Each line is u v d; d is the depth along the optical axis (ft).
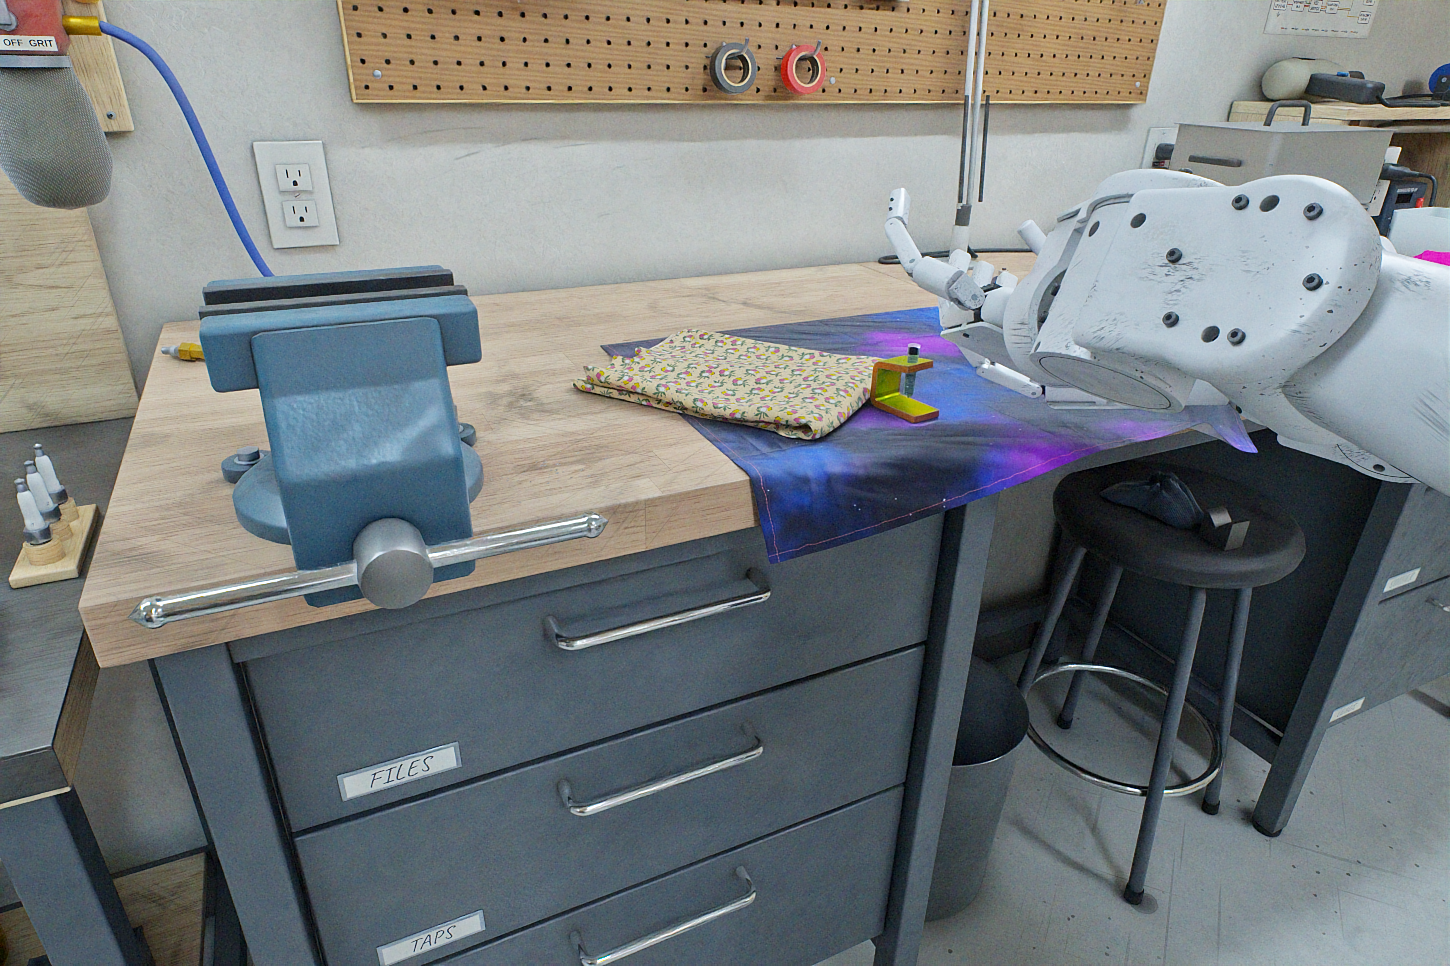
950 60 4.147
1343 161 4.227
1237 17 4.922
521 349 3.038
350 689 2.109
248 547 1.807
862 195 4.324
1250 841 4.916
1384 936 4.396
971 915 4.449
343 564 1.364
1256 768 5.429
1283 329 1.038
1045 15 4.276
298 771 2.137
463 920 2.569
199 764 1.940
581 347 3.074
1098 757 5.483
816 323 3.403
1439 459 0.972
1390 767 5.464
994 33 4.192
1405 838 4.961
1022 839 4.891
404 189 3.414
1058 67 4.433
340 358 1.379
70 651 2.010
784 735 2.870
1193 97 5.019
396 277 1.595
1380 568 4.153
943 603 2.900
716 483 2.133
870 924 3.573
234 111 3.076
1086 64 4.501
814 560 2.611
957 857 4.190
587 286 3.869
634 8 3.442
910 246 1.859
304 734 2.104
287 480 1.349
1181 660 4.104
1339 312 1.009
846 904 3.436
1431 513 4.318
